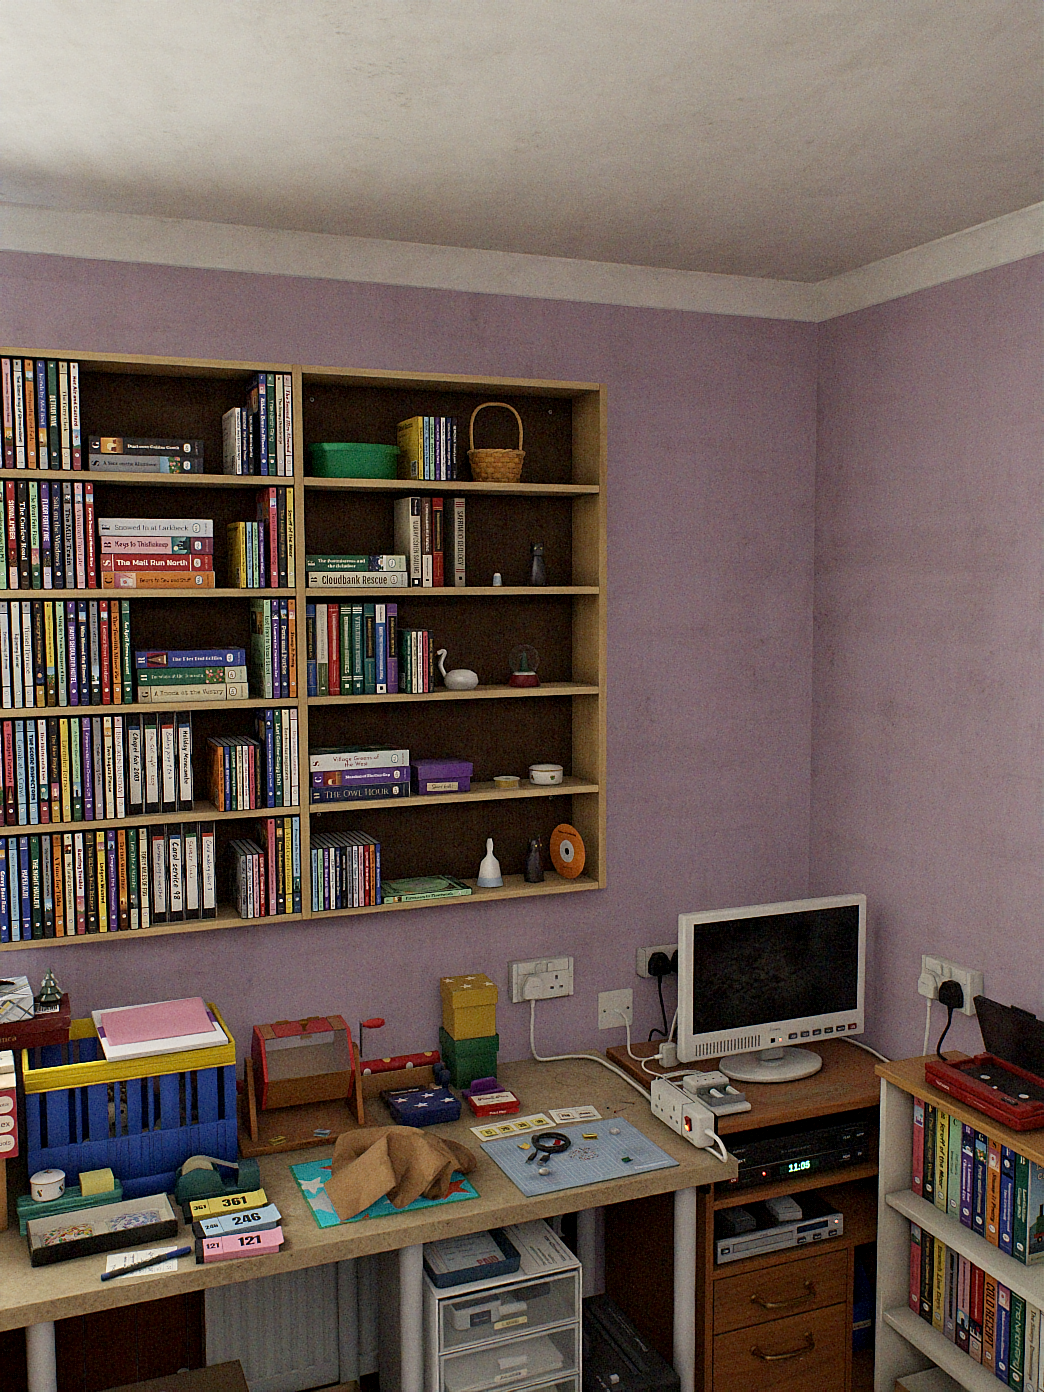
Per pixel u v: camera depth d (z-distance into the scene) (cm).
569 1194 219.6
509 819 280.0
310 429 256.7
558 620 280.7
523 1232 234.9
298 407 241.6
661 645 291.7
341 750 256.0
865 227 248.6
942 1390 260.4
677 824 296.9
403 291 262.3
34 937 231.0
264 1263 199.8
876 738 286.2
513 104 183.6
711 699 297.8
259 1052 238.4
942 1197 247.8
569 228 248.6
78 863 233.0
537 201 230.8
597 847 273.9
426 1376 221.2
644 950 293.0
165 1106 218.1
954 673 262.2
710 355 290.6
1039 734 241.4
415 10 153.2
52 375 224.8
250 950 260.9
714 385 291.6
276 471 241.7
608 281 278.1
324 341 257.0
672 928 298.6
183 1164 220.0
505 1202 216.6
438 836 274.0
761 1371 258.8
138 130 193.8
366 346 260.3
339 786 251.8
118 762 234.2
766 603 301.5
